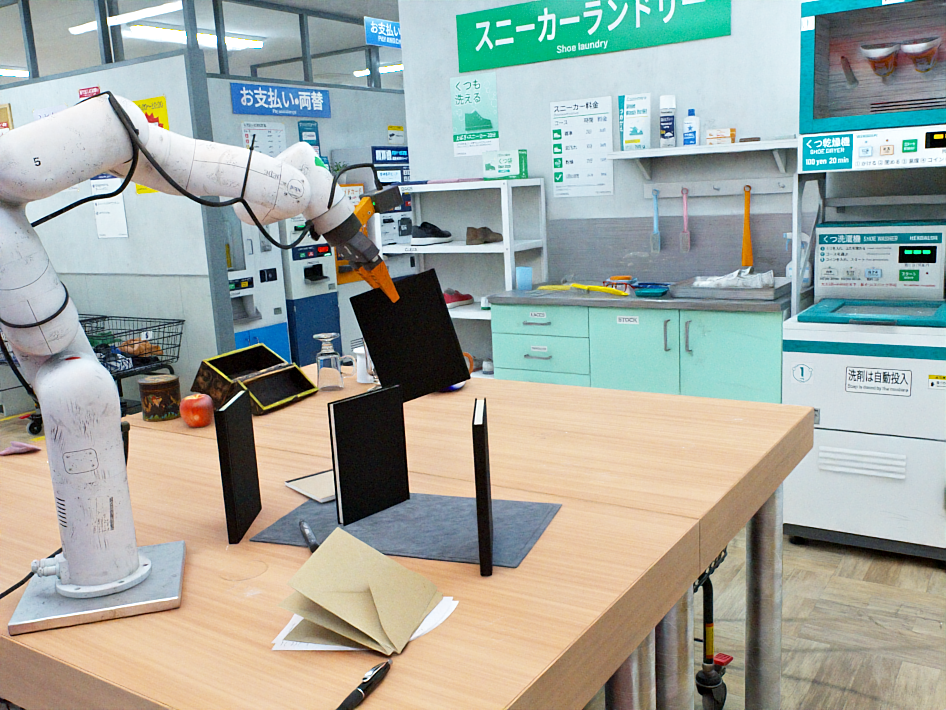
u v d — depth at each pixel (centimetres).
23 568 134.1
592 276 405.0
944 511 282.0
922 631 252.0
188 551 137.1
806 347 295.7
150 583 122.4
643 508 144.4
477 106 421.0
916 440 282.6
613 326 344.8
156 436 205.4
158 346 505.9
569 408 209.8
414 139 444.8
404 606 109.4
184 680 100.4
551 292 368.5
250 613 115.6
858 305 317.9
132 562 123.5
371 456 146.0
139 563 126.8
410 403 223.3
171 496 163.1
